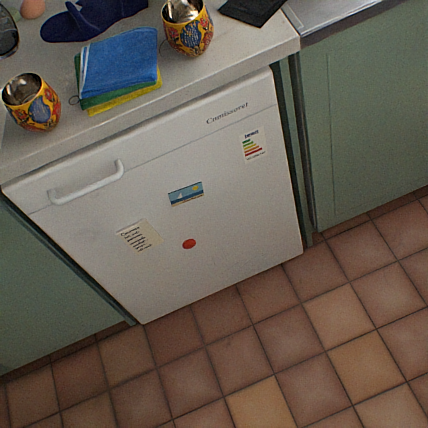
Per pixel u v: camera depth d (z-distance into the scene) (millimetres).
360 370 1506
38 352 1596
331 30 956
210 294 1656
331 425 1454
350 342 1548
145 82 928
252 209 1346
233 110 1034
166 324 1701
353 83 1124
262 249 1538
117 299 1472
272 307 1651
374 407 1452
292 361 1559
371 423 1435
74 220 1131
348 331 1565
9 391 1711
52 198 1017
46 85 906
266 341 1604
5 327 1415
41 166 1000
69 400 1652
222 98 998
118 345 1704
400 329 1535
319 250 1707
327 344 1560
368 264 1649
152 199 1168
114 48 974
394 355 1505
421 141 1406
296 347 1576
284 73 1058
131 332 1715
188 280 1529
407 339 1518
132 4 1069
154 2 1068
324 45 1008
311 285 1657
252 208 1342
